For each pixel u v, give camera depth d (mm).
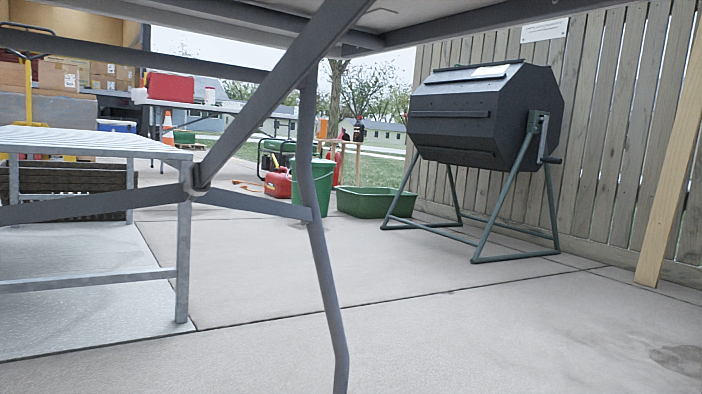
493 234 2820
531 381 1047
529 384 1033
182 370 967
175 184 476
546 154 2196
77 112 4135
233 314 1279
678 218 2017
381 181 5529
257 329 1197
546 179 2252
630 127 2188
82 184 2166
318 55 221
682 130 1900
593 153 2344
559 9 476
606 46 2284
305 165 697
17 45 490
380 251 2146
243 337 1144
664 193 1924
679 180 1884
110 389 878
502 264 2098
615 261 2240
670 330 1444
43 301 1248
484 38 2973
